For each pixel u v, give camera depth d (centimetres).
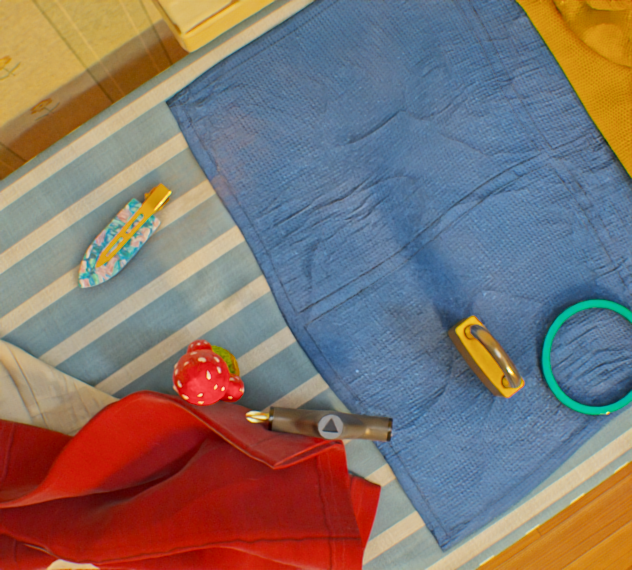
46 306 68.3
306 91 68.9
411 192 68.5
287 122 68.6
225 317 68.1
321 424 60.6
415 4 69.3
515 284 68.0
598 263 68.1
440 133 68.7
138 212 67.9
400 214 68.4
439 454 67.2
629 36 67.8
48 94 71.7
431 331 67.8
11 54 62.2
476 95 68.9
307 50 69.2
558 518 152.8
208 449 65.9
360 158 68.7
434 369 67.7
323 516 64.0
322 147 68.7
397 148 68.7
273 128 68.7
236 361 67.6
